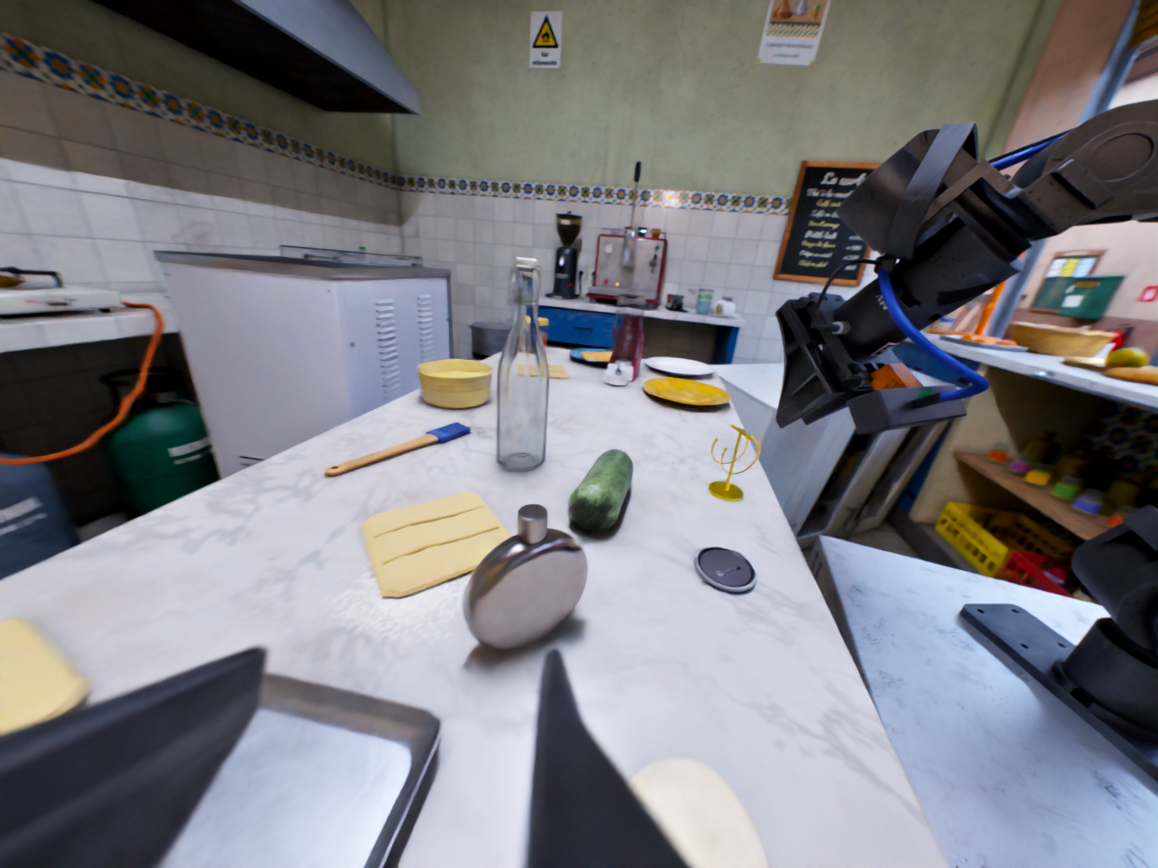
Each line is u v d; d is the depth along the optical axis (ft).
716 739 0.804
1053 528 5.468
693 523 1.500
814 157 7.616
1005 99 6.793
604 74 7.855
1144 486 3.970
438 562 1.159
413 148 9.079
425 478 1.638
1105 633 1.028
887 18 6.763
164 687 0.205
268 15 4.315
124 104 4.705
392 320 3.873
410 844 0.625
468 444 1.967
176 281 3.224
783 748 0.799
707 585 1.204
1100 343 5.198
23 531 3.552
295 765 0.701
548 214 8.935
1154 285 12.751
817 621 1.110
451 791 0.691
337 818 0.641
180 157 5.308
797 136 7.560
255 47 4.991
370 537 1.245
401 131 9.007
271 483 1.512
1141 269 13.173
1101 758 0.953
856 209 1.009
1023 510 5.721
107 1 4.257
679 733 0.809
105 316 3.670
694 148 7.965
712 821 0.607
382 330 3.733
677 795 0.636
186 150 5.360
